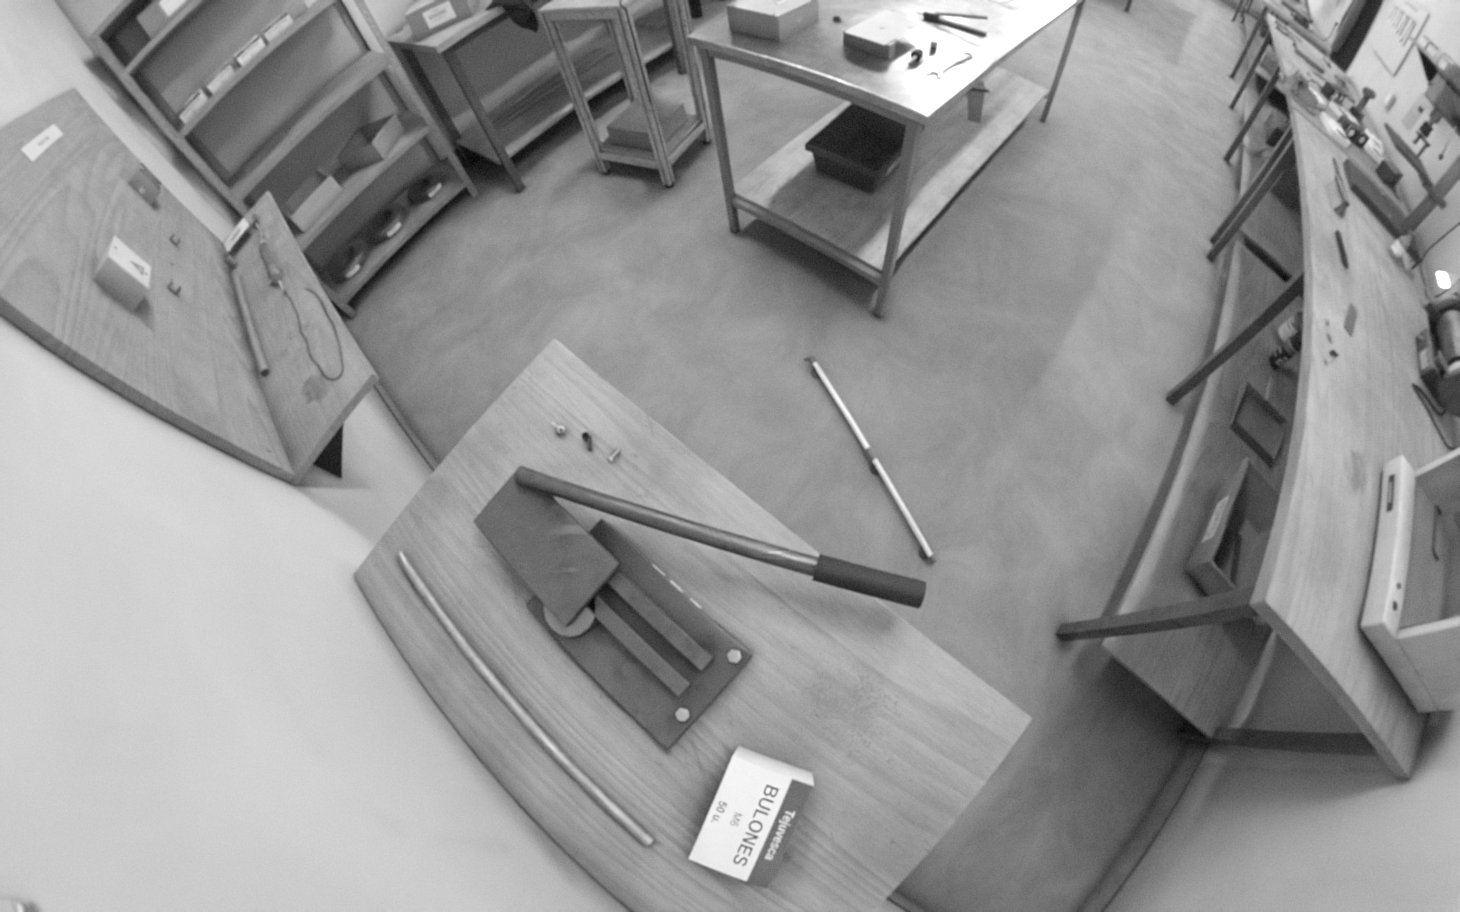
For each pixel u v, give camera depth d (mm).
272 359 787
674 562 626
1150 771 1124
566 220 2100
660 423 1698
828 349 1735
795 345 1752
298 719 347
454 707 580
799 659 572
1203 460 1276
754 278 1870
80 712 121
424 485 698
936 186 1717
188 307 624
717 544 564
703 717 558
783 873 481
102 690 152
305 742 332
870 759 522
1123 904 862
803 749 534
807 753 532
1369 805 356
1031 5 1201
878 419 1629
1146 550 1221
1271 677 940
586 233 2053
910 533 1494
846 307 1788
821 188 1750
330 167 1792
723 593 607
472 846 402
